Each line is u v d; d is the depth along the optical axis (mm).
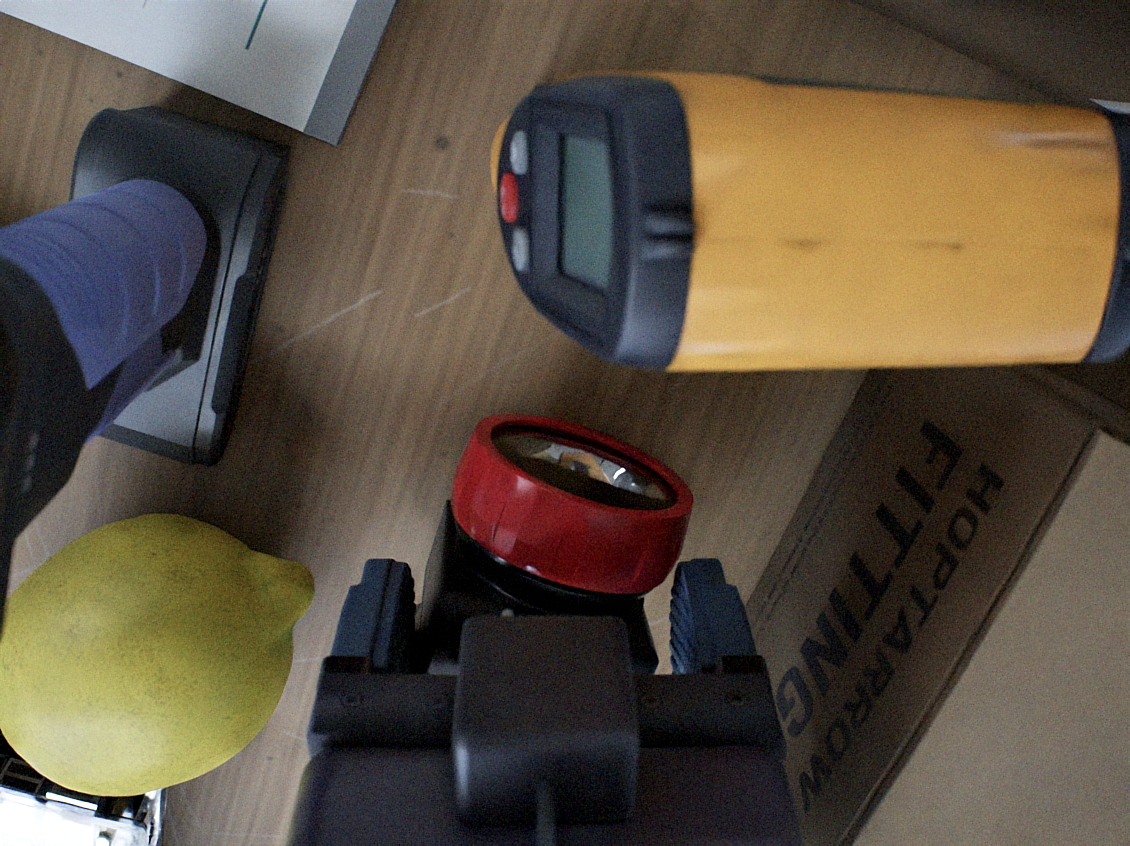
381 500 315
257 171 246
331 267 292
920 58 282
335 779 192
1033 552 205
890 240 145
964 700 215
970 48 267
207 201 242
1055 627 210
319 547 319
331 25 264
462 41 274
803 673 279
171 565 265
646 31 276
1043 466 212
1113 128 146
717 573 265
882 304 149
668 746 206
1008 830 228
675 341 151
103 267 176
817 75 282
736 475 319
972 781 222
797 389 312
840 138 142
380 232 290
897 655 239
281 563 286
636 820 184
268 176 246
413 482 314
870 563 267
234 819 350
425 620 273
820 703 264
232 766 343
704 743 205
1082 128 145
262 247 254
